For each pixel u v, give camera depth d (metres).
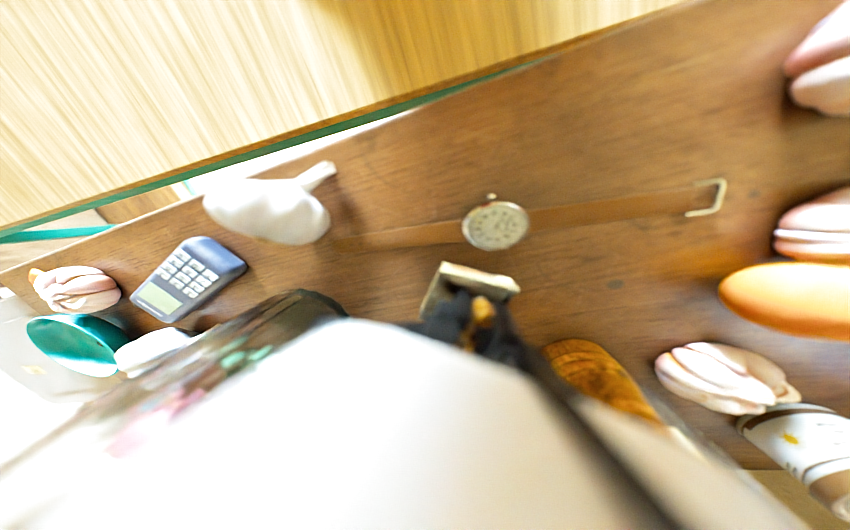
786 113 0.104
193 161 0.276
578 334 0.167
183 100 0.248
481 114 0.120
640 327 0.158
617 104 0.111
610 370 0.139
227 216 0.104
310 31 0.207
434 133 0.127
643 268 0.141
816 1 0.089
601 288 0.150
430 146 0.130
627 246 0.137
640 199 0.124
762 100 0.103
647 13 0.173
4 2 0.234
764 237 0.125
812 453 0.143
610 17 0.177
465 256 0.155
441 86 0.216
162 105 0.254
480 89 0.116
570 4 0.177
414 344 0.056
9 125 0.291
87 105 0.266
